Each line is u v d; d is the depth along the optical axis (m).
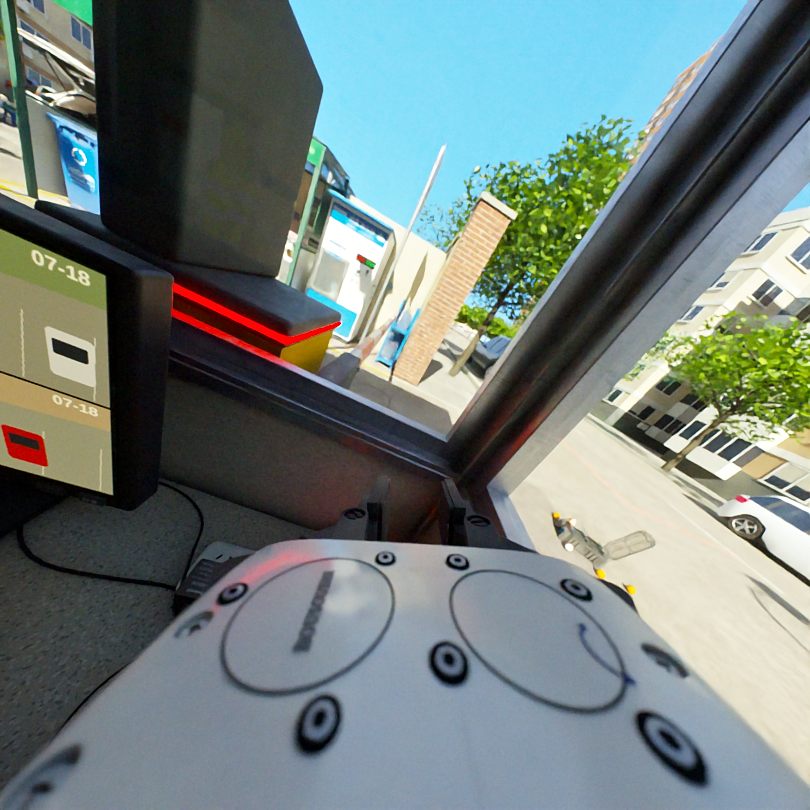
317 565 0.059
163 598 0.277
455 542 0.101
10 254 0.151
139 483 0.249
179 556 0.313
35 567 0.253
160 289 0.179
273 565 0.059
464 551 0.068
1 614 0.223
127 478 0.236
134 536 0.309
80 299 0.163
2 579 0.238
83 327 0.172
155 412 0.227
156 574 0.290
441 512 0.135
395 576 0.055
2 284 0.158
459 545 0.100
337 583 0.052
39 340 0.175
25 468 0.226
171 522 0.339
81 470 0.229
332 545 0.069
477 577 0.056
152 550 0.306
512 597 0.050
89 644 0.231
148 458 0.245
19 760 0.178
